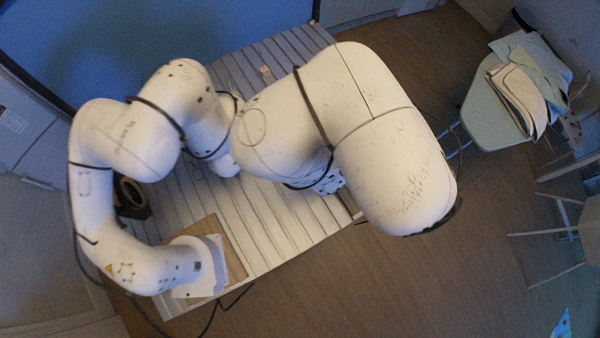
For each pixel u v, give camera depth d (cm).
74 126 20.8
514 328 103.0
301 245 55.8
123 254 26.7
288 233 57.8
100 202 27.8
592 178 120.7
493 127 51.4
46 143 80.3
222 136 35.2
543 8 105.0
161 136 21.7
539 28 122.8
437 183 14.1
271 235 57.6
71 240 106.1
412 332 109.1
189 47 60.8
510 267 116.9
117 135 19.7
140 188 58.2
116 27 40.4
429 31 173.5
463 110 52.5
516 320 104.7
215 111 30.2
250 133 19.0
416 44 167.1
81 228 25.5
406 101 15.9
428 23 177.1
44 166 88.6
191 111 25.6
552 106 53.5
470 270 118.2
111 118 20.3
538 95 46.6
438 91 153.6
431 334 107.9
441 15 183.2
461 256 121.0
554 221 124.5
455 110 149.4
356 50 16.8
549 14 102.7
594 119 104.3
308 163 23.2
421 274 118.9
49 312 61.2
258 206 58.4
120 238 28.6
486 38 178.5
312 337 109.9
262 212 58.0
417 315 112.0
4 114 48.5
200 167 61.4
